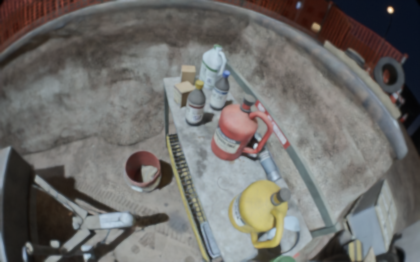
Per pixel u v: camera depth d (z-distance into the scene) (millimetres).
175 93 804
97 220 615
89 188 1098
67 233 736
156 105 1689
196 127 765
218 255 790
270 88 1402
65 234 718
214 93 786
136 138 1527
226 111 554
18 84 614
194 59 1627
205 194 566
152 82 1597
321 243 1133
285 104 1273
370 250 397
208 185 592
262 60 1446
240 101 1695
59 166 1089
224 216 523
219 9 1250
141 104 1528
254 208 397
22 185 408
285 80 1223
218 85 744
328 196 871
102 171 1247
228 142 577
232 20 1405
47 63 811
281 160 1207
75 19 709
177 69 1605
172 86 938
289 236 493
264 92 1465
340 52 1080
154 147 1562
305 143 1088
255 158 719
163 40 1359
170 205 1233
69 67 1034
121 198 1151
